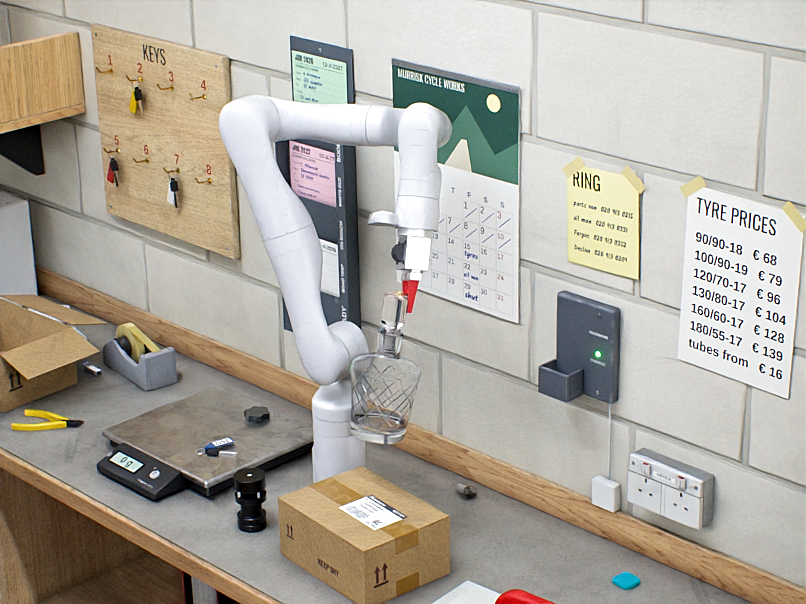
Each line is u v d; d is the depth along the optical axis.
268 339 3.633
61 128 3.972
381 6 3.120
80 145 3.935
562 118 2.890
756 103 2.609
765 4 2.549
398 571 2.885
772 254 2.658
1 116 3.726
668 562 2.972
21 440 3.466
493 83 2.966
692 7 2.642
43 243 4.165
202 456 3.289
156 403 3.613
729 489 2.853
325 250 3.347
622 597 2.887
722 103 2.652
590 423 3.038
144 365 3.642
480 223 3.083
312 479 3.291
